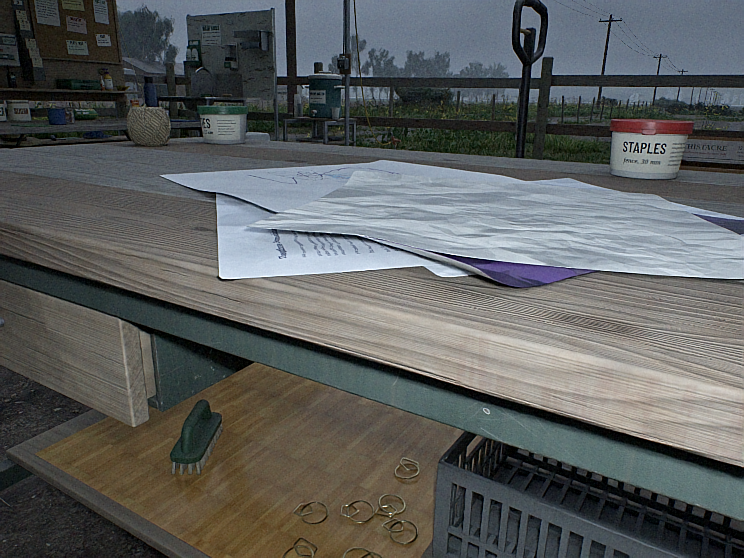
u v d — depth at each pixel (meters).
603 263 0.344
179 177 0.676
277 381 1.316
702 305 0.283
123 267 0.368
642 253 0.369
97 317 0.477
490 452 0.943
